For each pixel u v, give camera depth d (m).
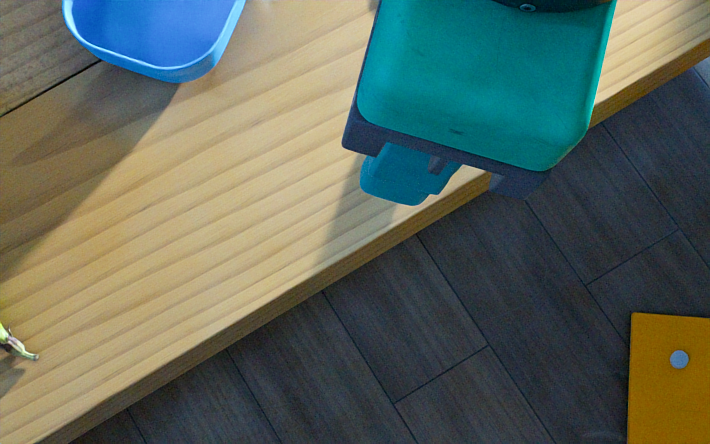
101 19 0.885
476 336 1.582
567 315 1.583
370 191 0.419
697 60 0.890
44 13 0.900
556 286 1.594
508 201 1.629
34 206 0.859
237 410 1.574
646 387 1.538
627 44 0.867
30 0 0.903
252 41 0.884
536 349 1.573
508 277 1.601
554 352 1.571
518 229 1.618
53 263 0.847
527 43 0.300
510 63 0.299
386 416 1.561
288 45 0.882
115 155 0.866
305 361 1.586
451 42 0.298
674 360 1.535
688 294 1.581
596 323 1.578
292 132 0.864
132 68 0.853
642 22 0.871
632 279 1.591
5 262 0.849
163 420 1.576
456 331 1.585
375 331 1.591
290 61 0.878
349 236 0.840
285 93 0.872
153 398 1.584
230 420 1.571
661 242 1.602
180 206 0.853
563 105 0.298
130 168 0.863
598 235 1.609
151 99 0.877
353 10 0.887
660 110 1.652
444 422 1.554
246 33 0.886
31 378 0.826
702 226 1.605
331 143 0.860
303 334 1.596
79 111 0.877
